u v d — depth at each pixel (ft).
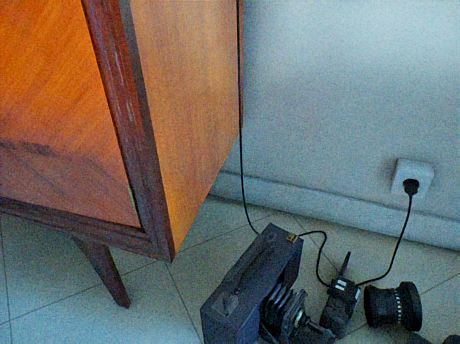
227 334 2.582
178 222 2.419
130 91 1.651
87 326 3.222
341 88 3.039
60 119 1.982
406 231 3.695
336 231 3.855
